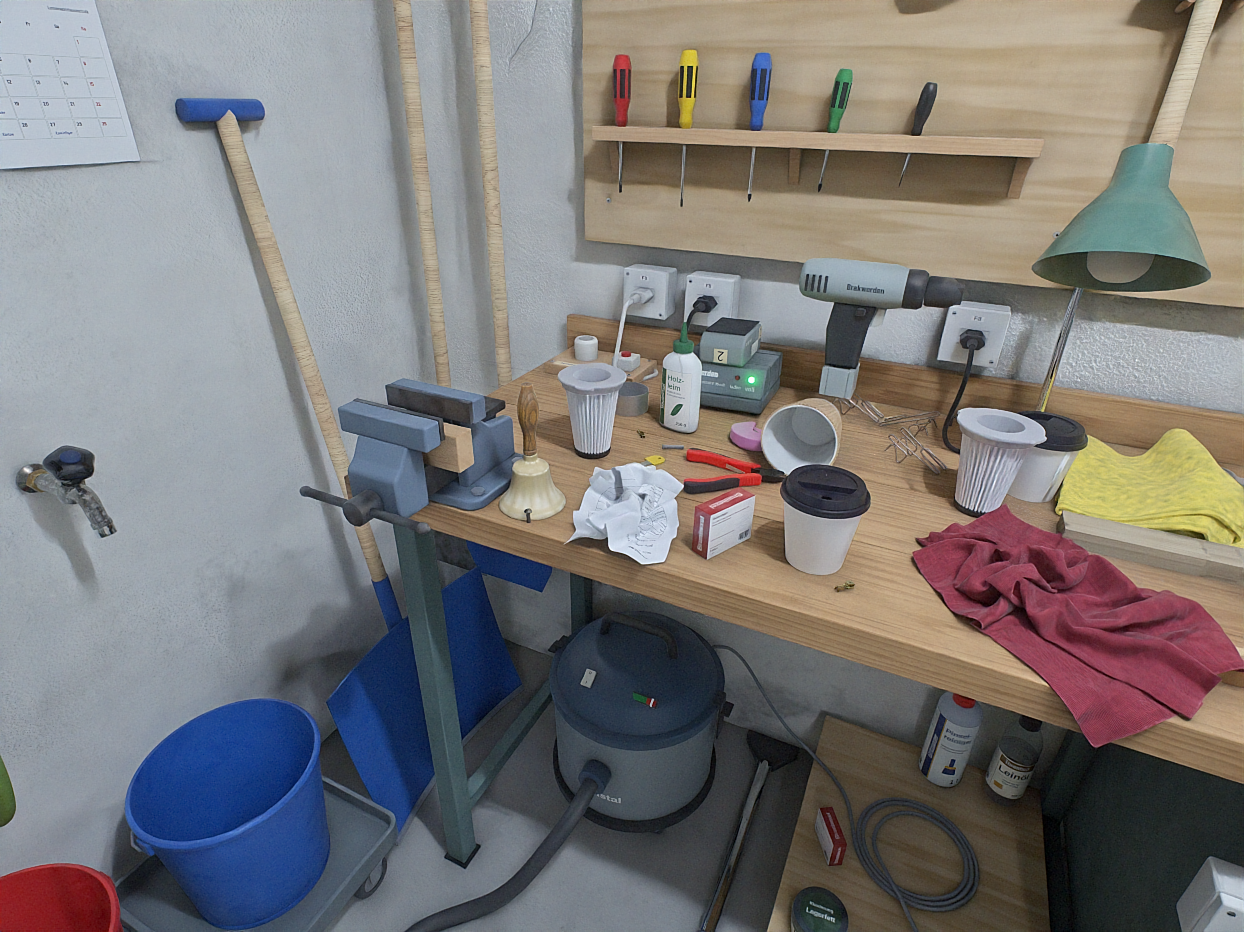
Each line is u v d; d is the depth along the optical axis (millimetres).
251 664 1362
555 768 1404
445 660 1113
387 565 1673
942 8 890
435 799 1457
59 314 936
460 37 1237
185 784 1166
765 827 1412
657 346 1291
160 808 1111
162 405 1090
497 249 1297
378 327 1477
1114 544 760
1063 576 673
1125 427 1010
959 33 893
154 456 1097
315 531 1441
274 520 1339
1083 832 1169
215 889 1043
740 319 1145
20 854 1039
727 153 1079
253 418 1244
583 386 885
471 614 1605
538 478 812
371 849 1204
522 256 1373
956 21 889
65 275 933
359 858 1223
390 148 1388
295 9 1155
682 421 1024
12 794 761
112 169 957
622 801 1279
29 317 905
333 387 1398
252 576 1315
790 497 698
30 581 978
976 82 906
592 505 816
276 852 1063
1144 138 857
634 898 1282
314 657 1519
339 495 1484
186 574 1193
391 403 837
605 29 1081
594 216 1221
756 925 1243
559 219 1300
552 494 831
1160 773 944
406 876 1312
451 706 1161
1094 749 1194
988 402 1078
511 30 1186
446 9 1227
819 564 718
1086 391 1025
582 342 1248
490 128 1201
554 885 1301
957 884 1156
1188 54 780
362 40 1282
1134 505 819
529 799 1461
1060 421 860
